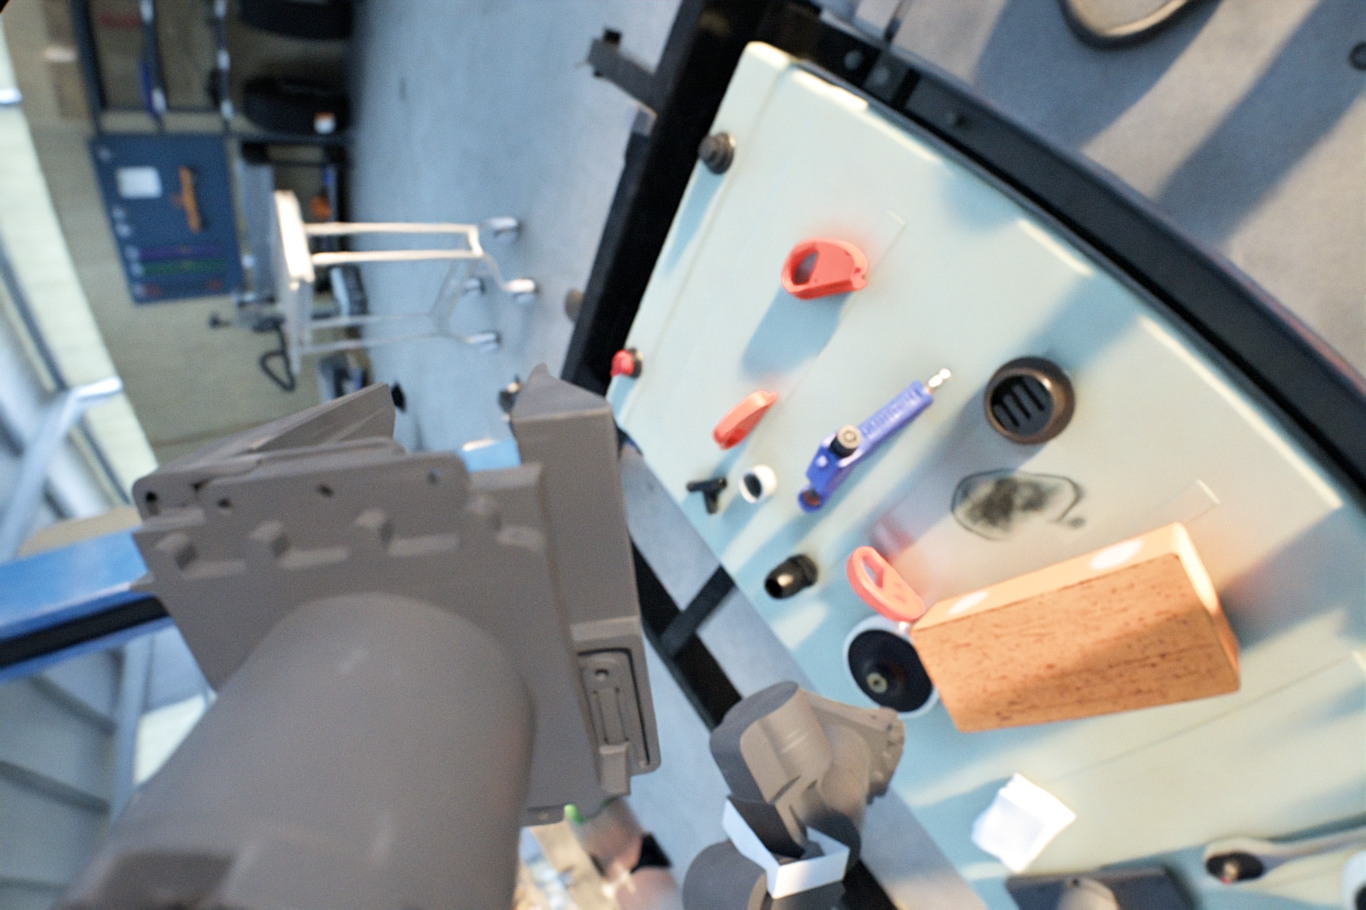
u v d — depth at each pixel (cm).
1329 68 22.5
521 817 7.8
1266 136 26.2
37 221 311.9
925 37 39.9
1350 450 31.4
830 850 28.4
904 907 147.0
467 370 293.7
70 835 348.3
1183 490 36.0
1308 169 25.1
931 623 48.5
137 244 362.4
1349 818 29.6
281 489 8.1
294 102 321.9
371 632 7.7
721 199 62.2
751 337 64.3
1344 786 29.8
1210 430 33.8
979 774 55.2
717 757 31.6
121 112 292.7
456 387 314.8
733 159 59.0
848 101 47.7
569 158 174.3
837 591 64.4
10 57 222.2
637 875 317.2
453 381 316.5
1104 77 32.0
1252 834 35.3
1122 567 35.3
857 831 29.7
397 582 8.5
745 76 54.7
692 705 109.9
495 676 8.7
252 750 5.3
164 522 8.2
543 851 254.7
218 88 299.2
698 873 28.7
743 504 72.7
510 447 196.4
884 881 150.8
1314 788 31.5
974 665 46.0
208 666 8.5
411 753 6.3
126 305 389.1
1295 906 32.8
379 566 8.4
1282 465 30.8
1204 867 37.3
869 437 48.4
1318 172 24.7
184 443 524.2
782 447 65.1
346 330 509.7
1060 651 39.9
